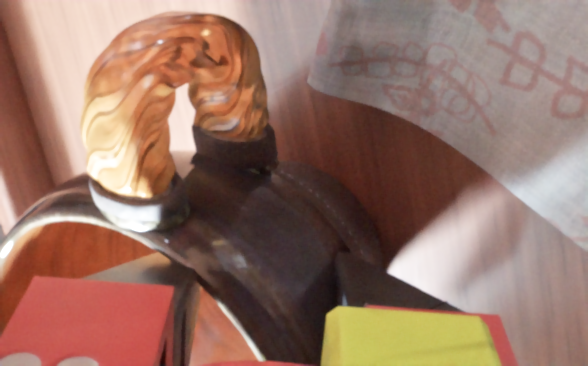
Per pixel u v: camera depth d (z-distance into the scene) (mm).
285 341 172
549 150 200
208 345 269
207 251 173
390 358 103
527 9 185
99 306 124
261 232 182
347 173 249
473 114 211
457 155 227
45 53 299
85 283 129
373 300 158
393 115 232
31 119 317
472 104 210
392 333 108
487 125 210
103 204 175
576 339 230
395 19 197
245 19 246
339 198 244
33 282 128
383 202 246
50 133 316
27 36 301
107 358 113
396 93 220
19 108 312
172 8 260
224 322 270
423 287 251
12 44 307
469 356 105
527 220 223
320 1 230
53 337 116
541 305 231
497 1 188
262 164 202
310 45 238
